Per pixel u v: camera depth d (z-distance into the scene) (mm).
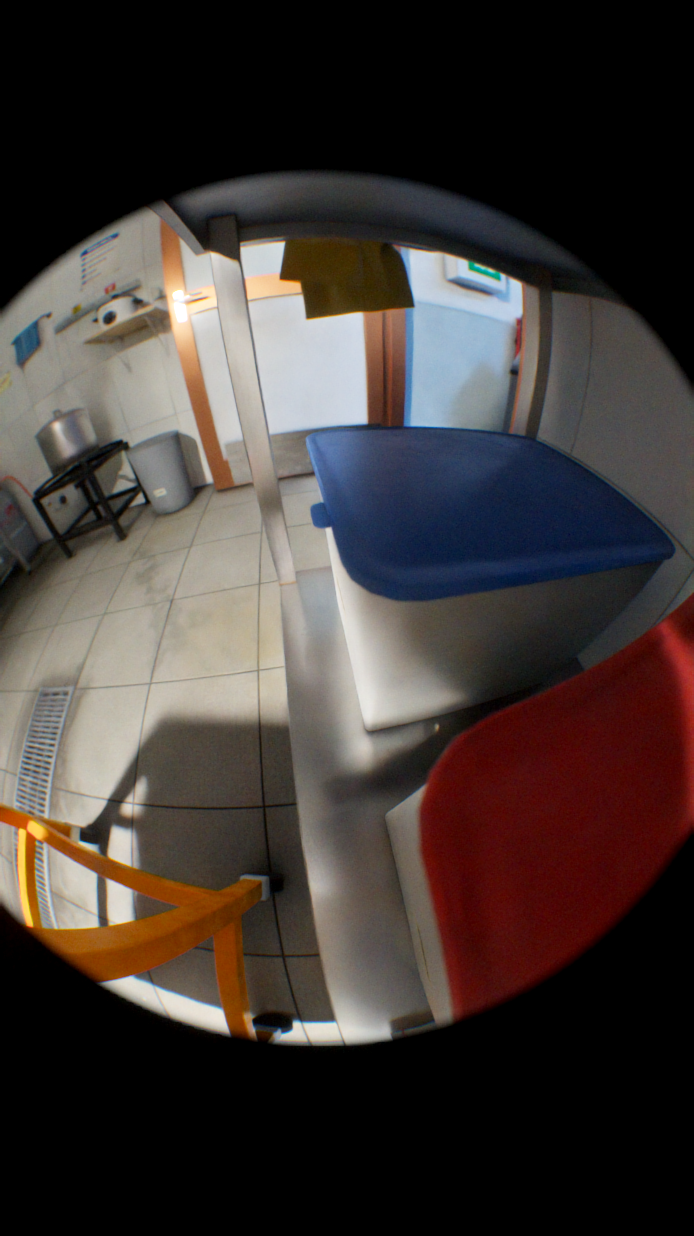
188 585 854
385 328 875
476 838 51
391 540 137
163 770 467
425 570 121
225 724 538
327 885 222
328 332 862
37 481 1103
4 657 695
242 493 1304
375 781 306
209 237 113
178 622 746
